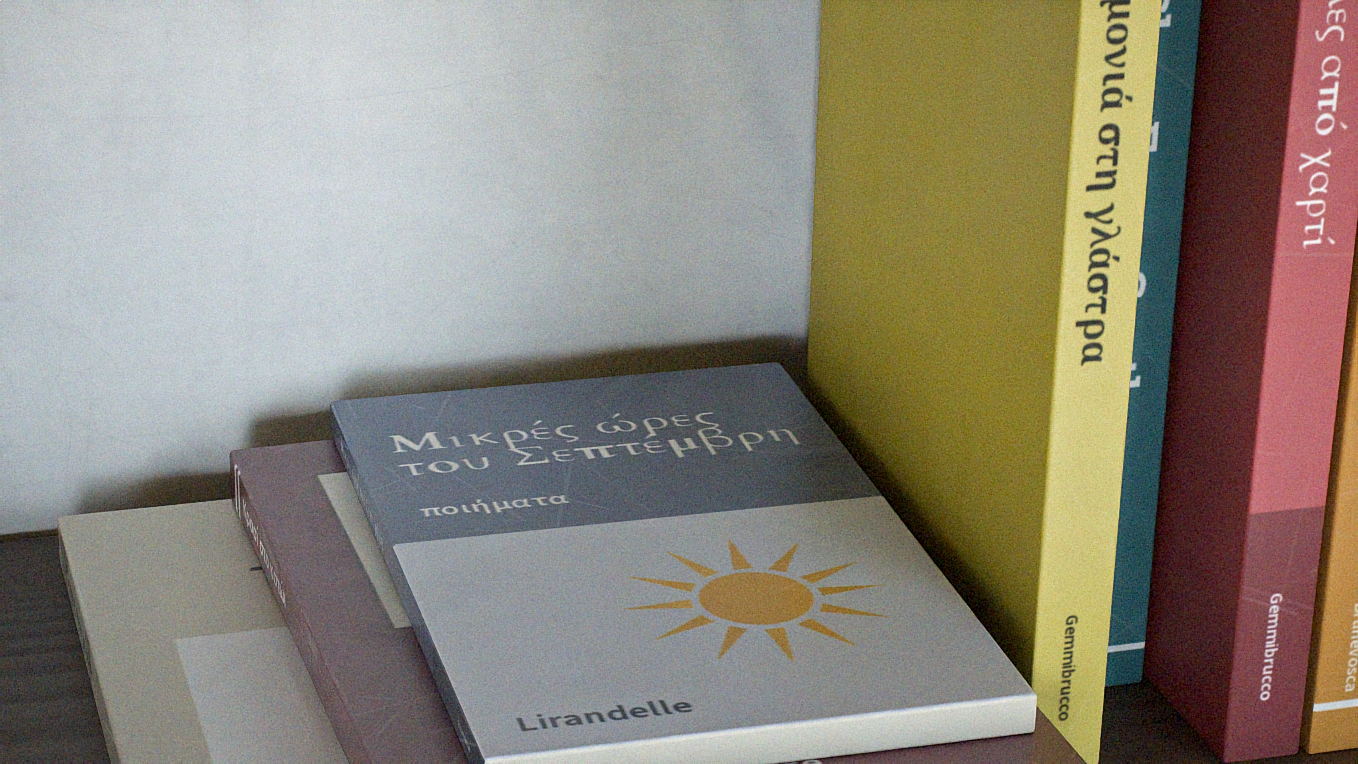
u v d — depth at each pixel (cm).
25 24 79.8
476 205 85.2
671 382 85.4
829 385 84.9
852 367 82.9
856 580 74.7
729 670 70.4
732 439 82.0
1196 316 73.9
